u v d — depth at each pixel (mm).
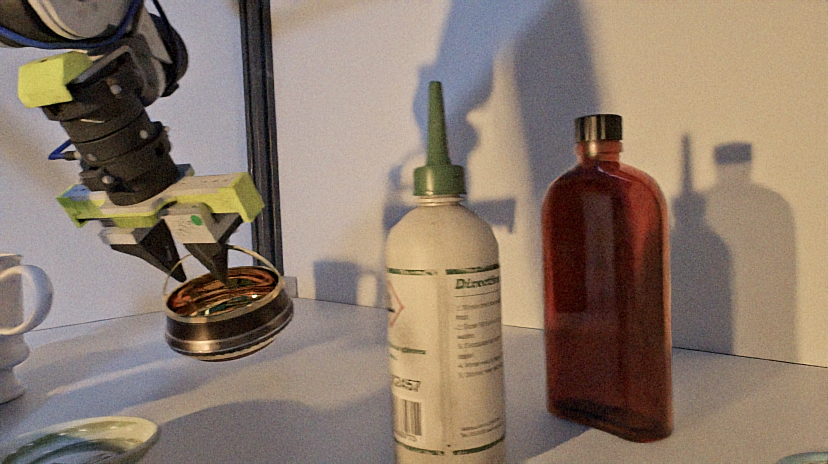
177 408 512
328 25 1002
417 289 349
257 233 1122
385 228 939
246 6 1104
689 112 621
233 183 464
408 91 888
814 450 382
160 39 479
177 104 1032
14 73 867
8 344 547
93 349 748
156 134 481
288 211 1112
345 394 532
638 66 654
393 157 918
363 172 966
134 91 490
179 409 510
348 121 983
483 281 352
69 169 917
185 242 501
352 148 980
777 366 563
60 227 909
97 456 396
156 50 475
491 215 800
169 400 535
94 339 808
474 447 352
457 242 346
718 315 614
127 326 891
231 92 1101
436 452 351
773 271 578
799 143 557
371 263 966
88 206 529
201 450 421
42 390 581
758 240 585
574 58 705
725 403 471
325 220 1040
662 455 383
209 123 1072
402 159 905
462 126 824
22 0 390
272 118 1114
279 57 1102
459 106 825
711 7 601
